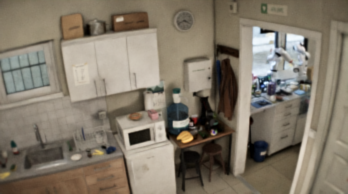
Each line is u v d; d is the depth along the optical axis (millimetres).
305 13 1964
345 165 1897
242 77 3019
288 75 4647
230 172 3649
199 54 3340
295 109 3741
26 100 2639
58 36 2560
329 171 2085
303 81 4145
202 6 3133
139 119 2939
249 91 3137
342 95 1849
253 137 4125
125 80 2718
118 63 2626
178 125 3218
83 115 2956
